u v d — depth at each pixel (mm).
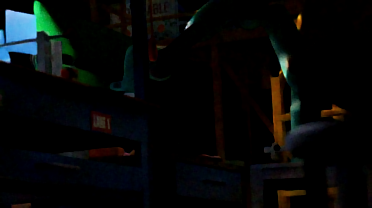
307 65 1776
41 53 2974
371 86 1988
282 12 3859
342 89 2007
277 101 4442
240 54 6824
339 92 1990
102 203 3726
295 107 3795
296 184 3978
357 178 1335
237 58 6771
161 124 6729
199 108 6494
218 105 6437
